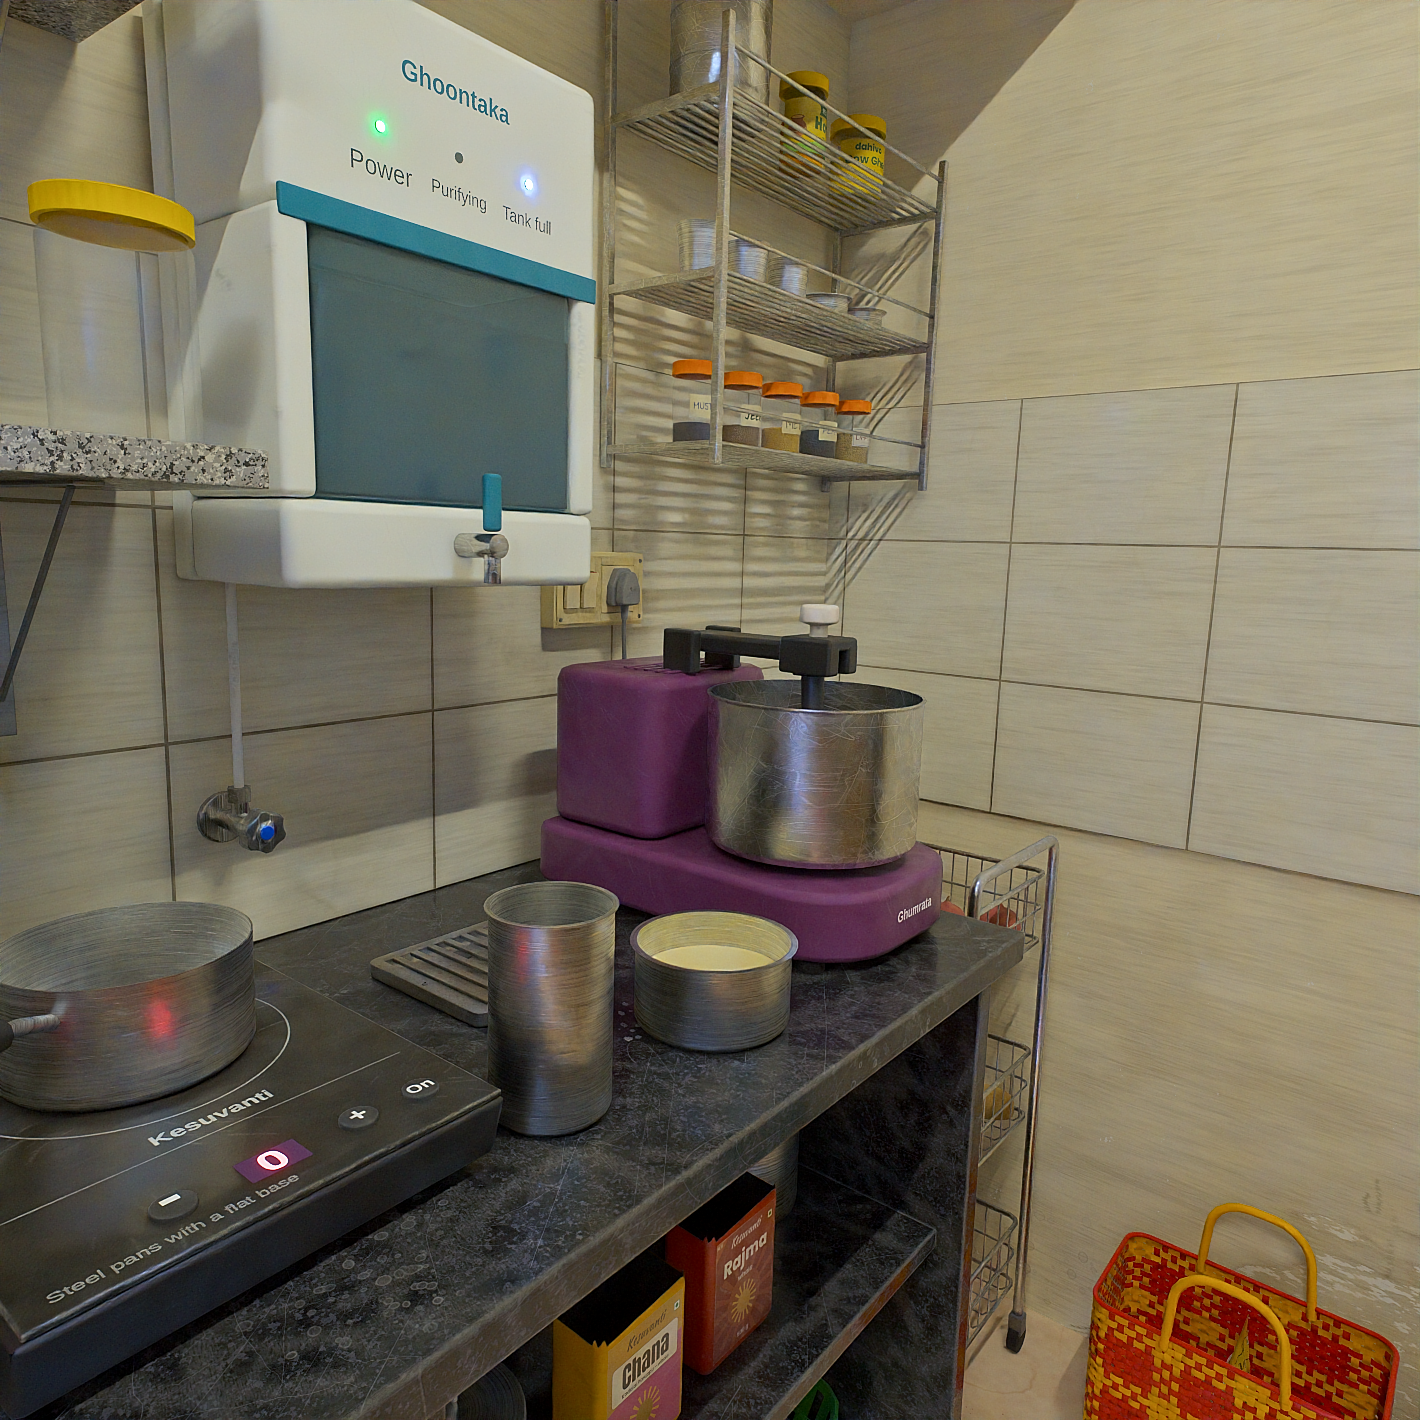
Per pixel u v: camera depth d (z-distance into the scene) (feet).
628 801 3.809
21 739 2.873
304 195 2.637
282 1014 2.534
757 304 4.569
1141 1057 5.184
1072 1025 5.391
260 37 2.547
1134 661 4.972
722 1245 3.267
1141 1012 5.160
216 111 2.702
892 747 3.402
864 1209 4.161
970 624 5.480
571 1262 2.007
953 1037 3.923
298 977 3.222
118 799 3.089
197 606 3.200
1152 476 4.837
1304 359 4.443
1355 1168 4.645
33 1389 1.567
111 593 3.005
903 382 5.617
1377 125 4.214
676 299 4.500
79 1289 1.617
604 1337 3.124
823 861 3.384
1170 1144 5.141
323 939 3.527
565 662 4.456
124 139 2.929
